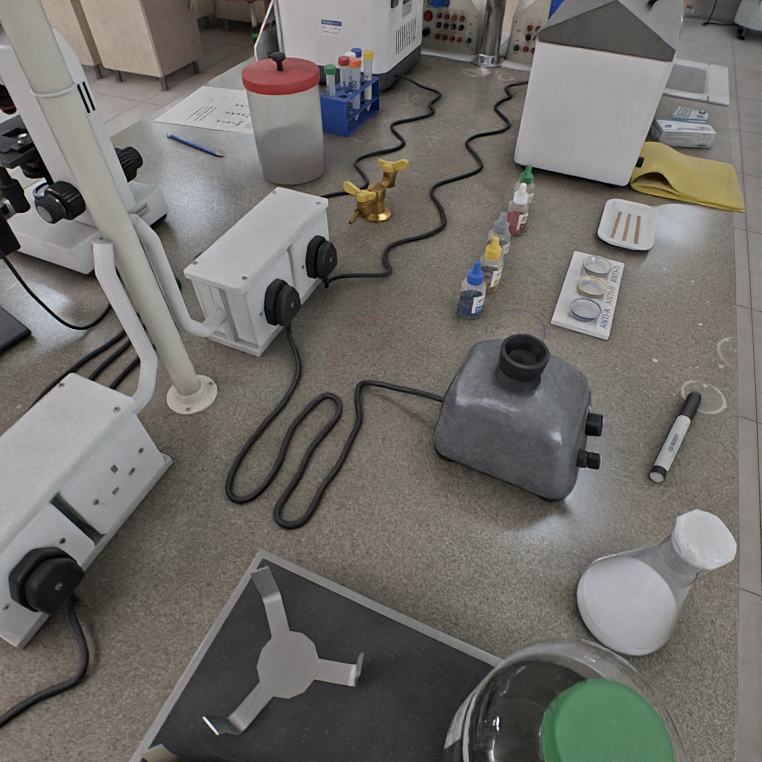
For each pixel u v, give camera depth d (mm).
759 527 1380
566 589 454
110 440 440
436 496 514
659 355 641
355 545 480
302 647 328
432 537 486
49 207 652
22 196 708
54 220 664
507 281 735
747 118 3144
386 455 545
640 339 659
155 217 806
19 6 292
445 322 679
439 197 883
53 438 424
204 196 885
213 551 476
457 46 1349
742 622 1220
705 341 658
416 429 567
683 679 406
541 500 511
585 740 158
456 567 467
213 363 630
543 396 464
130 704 394
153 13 3040
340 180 920
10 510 381
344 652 327
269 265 590
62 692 398
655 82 756
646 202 878
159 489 517
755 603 1249
